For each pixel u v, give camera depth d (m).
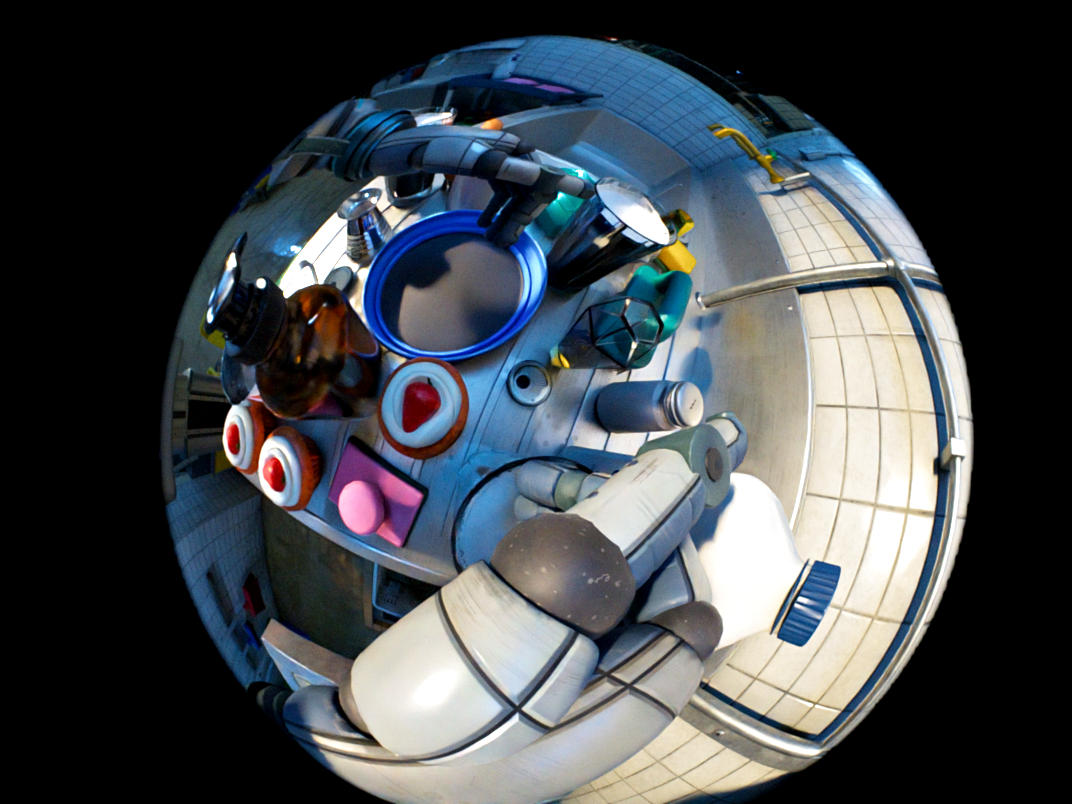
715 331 0.331
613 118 0.303
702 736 0.085
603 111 0.267
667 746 0.100
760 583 0.075
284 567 0.521
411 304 0.187
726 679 0.131
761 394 0.238
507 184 0.109
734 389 0.278
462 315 0.211
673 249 0.286
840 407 0.144
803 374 0.184
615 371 0.297
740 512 0.090
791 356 0.202
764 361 0.240
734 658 0.143
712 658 0.153
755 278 0.263
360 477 0.168
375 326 0.164
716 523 0.096
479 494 0.115
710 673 0.141
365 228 0.111
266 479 0.080
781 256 0.207
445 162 0.054
